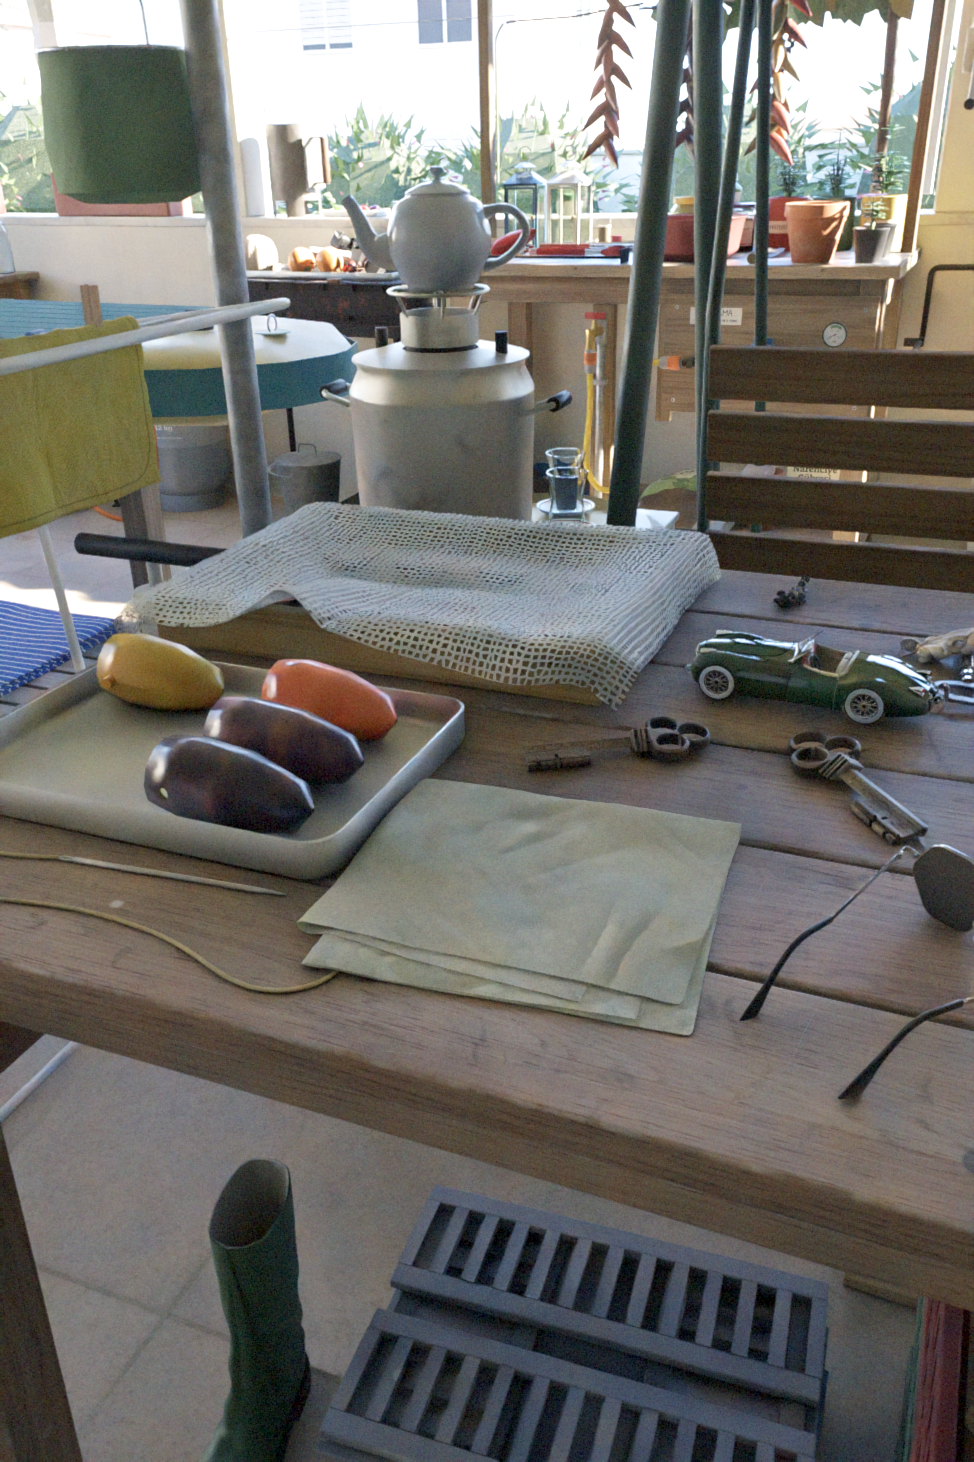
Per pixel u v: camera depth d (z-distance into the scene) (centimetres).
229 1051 59.8
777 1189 49.9
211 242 138.0
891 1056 55.7
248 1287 109.0
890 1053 55.9
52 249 435.6
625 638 94.9
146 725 89.2
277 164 390.8
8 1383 91.4
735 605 110.1
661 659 99.0
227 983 61.7
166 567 258.7
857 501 144.2
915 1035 57.0
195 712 91.1
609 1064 55.6
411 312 145.0
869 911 66.1
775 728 86.9
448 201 133.5
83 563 373.7
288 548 114.4
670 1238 138.8
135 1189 147.3
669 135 138.8
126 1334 129.6
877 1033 57.2
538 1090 54.2
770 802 77.2
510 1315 113.3
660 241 141.2
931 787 78.5
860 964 61.9
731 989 60.3
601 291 317.0
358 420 142.6
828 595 111.9
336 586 99.0
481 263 137.8
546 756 82.2
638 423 145.2
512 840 72.8
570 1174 60.7
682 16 136.4
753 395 141.9
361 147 1155.7
